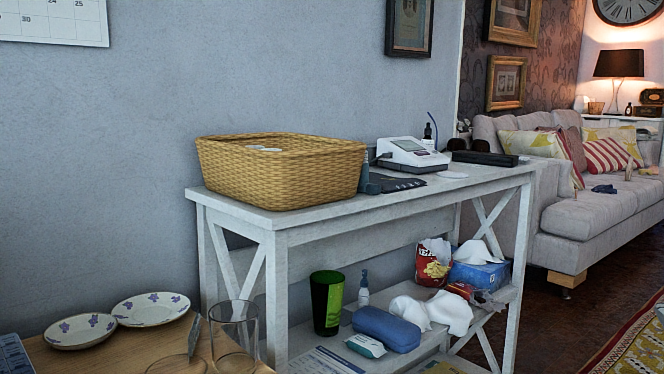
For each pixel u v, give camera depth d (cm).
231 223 89.6
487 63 327.5
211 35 96.8
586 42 427.0
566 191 250.6
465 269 147.0
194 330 76.7
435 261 144.6
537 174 233.5
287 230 80.2
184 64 94.0
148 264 96.0
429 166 117.0
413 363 167.5
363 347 109.1
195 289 104.4
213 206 88.1
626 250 315.2
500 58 331.3
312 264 121.2
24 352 72.4
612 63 399.8
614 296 244.0
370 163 116.3
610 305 233.6
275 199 78.2
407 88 142.2
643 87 399.6
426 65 146.5
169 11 90.2
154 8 88.2
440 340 122.7
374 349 108.5
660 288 252.9
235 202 85.3
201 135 99.1
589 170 328.7
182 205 98.8
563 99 424.3
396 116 140.9
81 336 80.6
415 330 111.6
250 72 104.5
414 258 159.9
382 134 138.0
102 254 89.4
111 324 82.8
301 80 114.5
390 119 139.3
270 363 84.8
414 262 160.4
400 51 132.9
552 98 408.3
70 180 83.5
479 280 144.0
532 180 142.7
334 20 118.3
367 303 132.6
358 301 133.3
